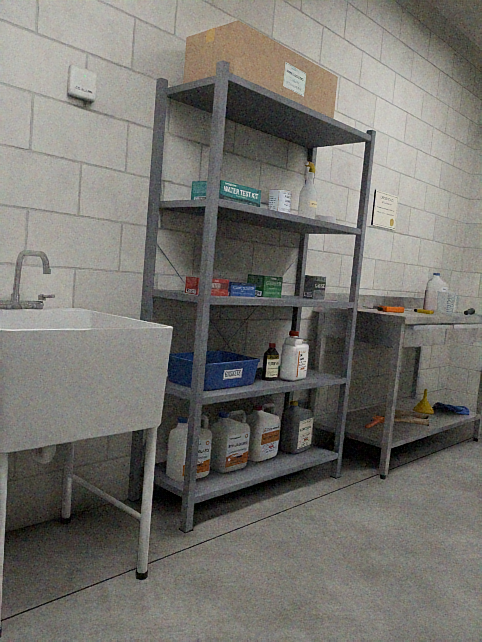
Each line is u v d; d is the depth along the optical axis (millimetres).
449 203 4484
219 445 2559
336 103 3266
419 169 4066
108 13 2167
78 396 1608
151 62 2333
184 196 2548
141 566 1895
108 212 2278
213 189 2134
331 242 3405
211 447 2519
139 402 1770
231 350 2891
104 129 2218
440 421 3679
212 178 2132
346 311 3189
